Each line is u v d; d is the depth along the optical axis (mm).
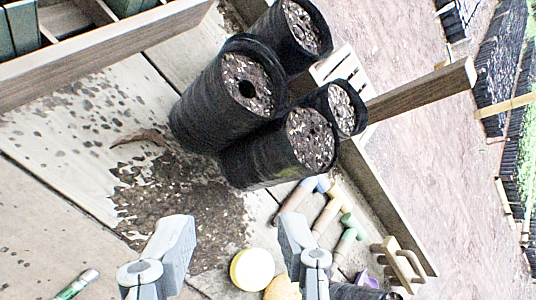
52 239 294
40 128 294
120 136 341
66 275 300
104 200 328
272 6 326
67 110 310
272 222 475
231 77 293
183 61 403
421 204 2209
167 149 378
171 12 326
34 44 244
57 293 294
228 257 428
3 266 269
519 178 3787
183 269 101
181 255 101
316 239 537
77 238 308
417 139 2238
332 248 595
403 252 635
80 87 318
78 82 317
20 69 236
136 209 349
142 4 302
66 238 302
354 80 1505
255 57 314
